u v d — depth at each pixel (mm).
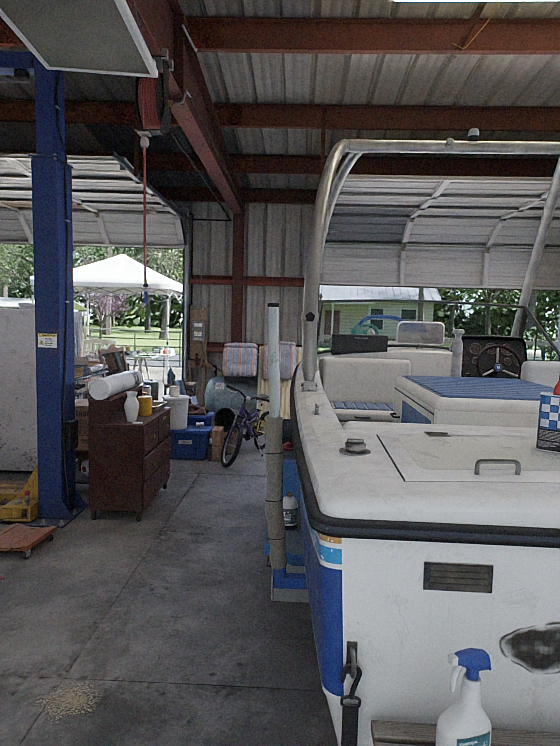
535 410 2321
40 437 4162
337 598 1174
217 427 6265
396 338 4430
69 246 4201
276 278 8575
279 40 4363
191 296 8560
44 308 4056
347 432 1778
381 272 8297
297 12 4221
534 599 1156
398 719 1196
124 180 6077
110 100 5731
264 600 3112
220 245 8563
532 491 1203
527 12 4157
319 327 4528
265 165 7108
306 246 8510
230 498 4866
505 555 1149
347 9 4167
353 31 4335
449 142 3288
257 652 2627
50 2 2287
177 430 6065
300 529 2866
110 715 2195
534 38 4291
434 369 4262
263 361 7794
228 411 6648
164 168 7159
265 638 2743
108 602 3047
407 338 4424
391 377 4178
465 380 3064
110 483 4213
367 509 1151
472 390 2575
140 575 3372
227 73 5123
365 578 1166
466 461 1418
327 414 2082
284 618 2931
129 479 4204
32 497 4293
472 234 7977
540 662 1169
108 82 5367
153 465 4367
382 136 6429
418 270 8288
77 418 4716
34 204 3978
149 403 4536
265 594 3180
